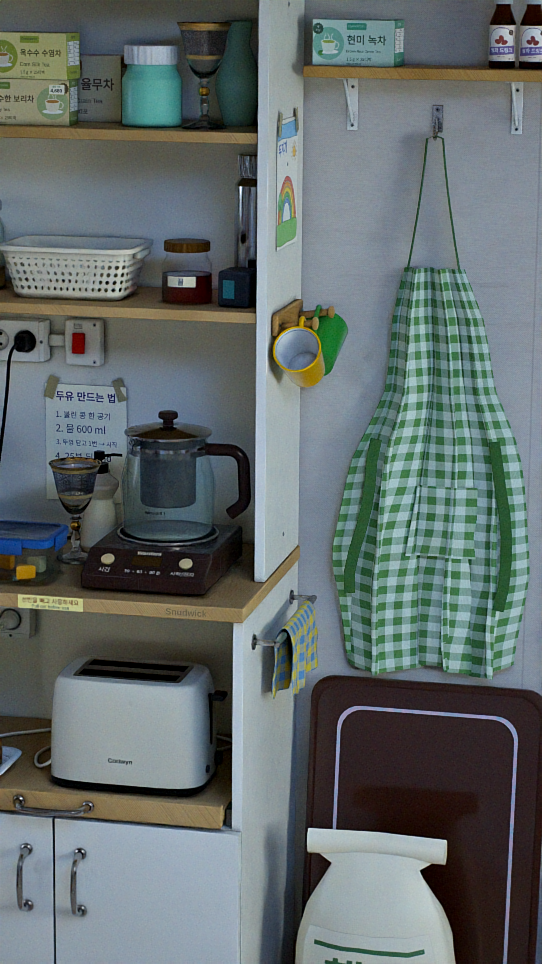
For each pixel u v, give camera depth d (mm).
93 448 4298
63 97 3966
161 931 3999
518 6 4004
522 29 3931
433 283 4104
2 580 4007
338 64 3994
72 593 3931
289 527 4183
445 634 4227
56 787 4053
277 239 3951
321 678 4327
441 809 4235
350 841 4048
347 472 4236
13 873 4037
